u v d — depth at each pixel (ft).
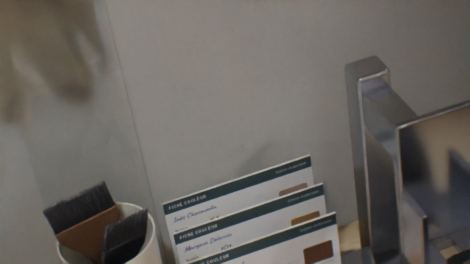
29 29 2.851
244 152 3.301
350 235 3.549
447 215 2.750
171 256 3.443
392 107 2.821
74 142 3.091
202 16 2.991
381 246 3.242
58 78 2.960
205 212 3.181
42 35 2.873
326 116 3.321
